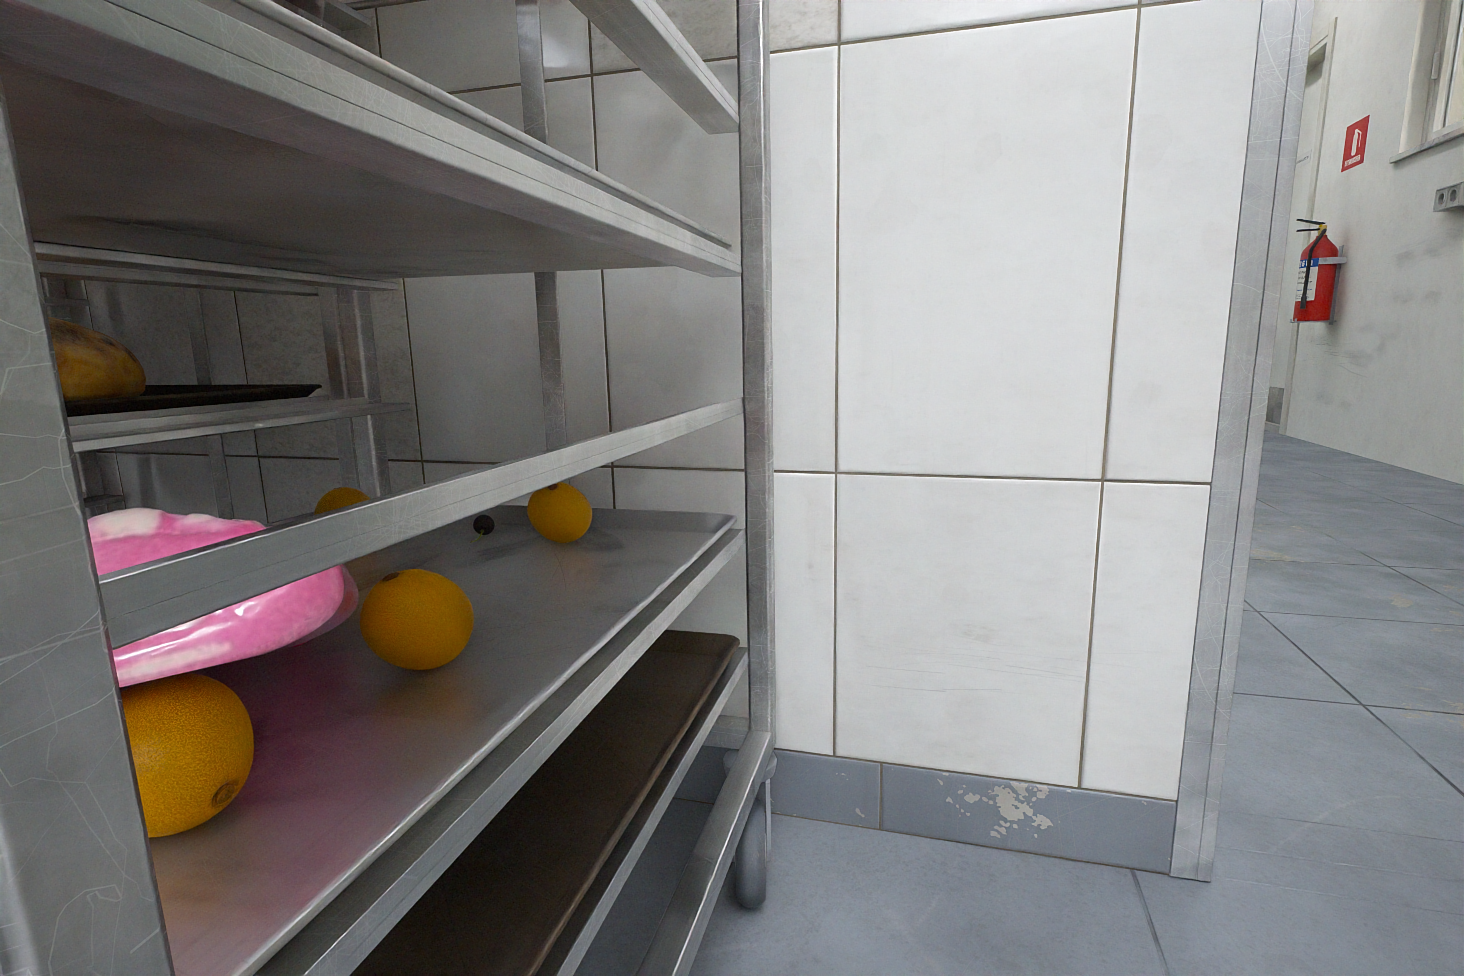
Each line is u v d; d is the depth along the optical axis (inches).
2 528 4.57
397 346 35.02
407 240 19.14
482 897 16.31
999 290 27.54
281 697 15.15
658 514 28.81
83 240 18.21
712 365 31.06
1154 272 26.08
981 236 27.35
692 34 28.74
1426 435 115.77
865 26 27.06
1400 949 26.26
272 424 24.80
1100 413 27.42
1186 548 27.50
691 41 28.80
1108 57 25.23
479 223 16.78
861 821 33.24
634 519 28.91
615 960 26.37
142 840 5.48
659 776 21.00
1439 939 26.67
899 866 30.87
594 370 32.53
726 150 29.22
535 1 26.87
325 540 8.26
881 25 26.91
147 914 5.51
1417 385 118.48
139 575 6.30
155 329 38.78
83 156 10.63
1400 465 122.17
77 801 5.02
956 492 29.35
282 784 12.08
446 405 34.90
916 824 32.53
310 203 14.23
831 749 32.97
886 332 28.91
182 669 10.19
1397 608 59.06
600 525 29.07
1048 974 25.48
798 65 27.91
